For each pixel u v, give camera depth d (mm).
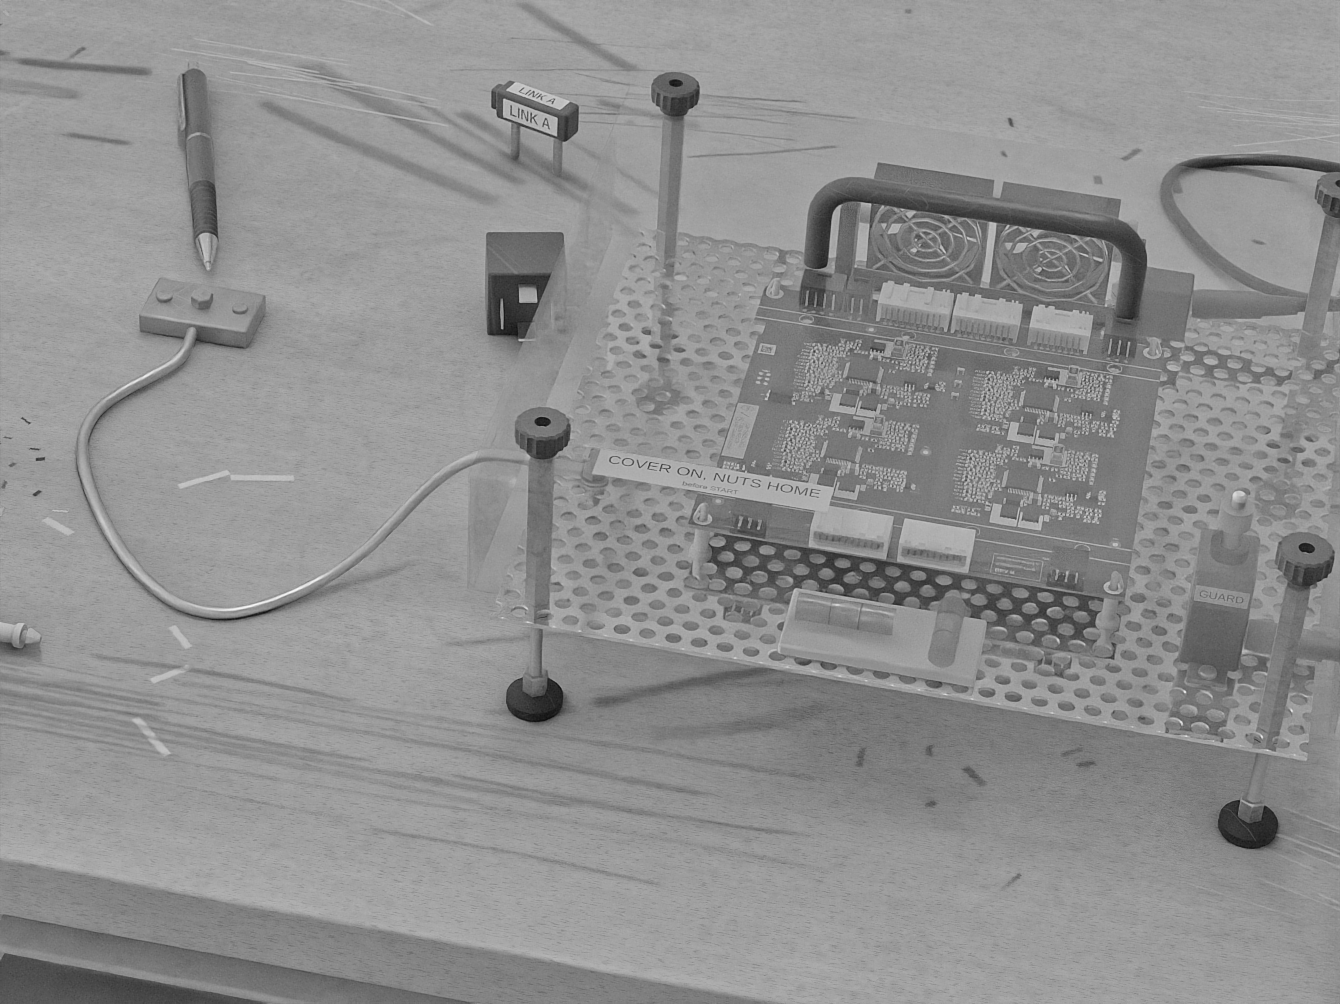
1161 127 1355
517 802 1040
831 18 1408
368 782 1044
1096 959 1000
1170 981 995
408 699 1074
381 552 1129
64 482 1149
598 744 1062
